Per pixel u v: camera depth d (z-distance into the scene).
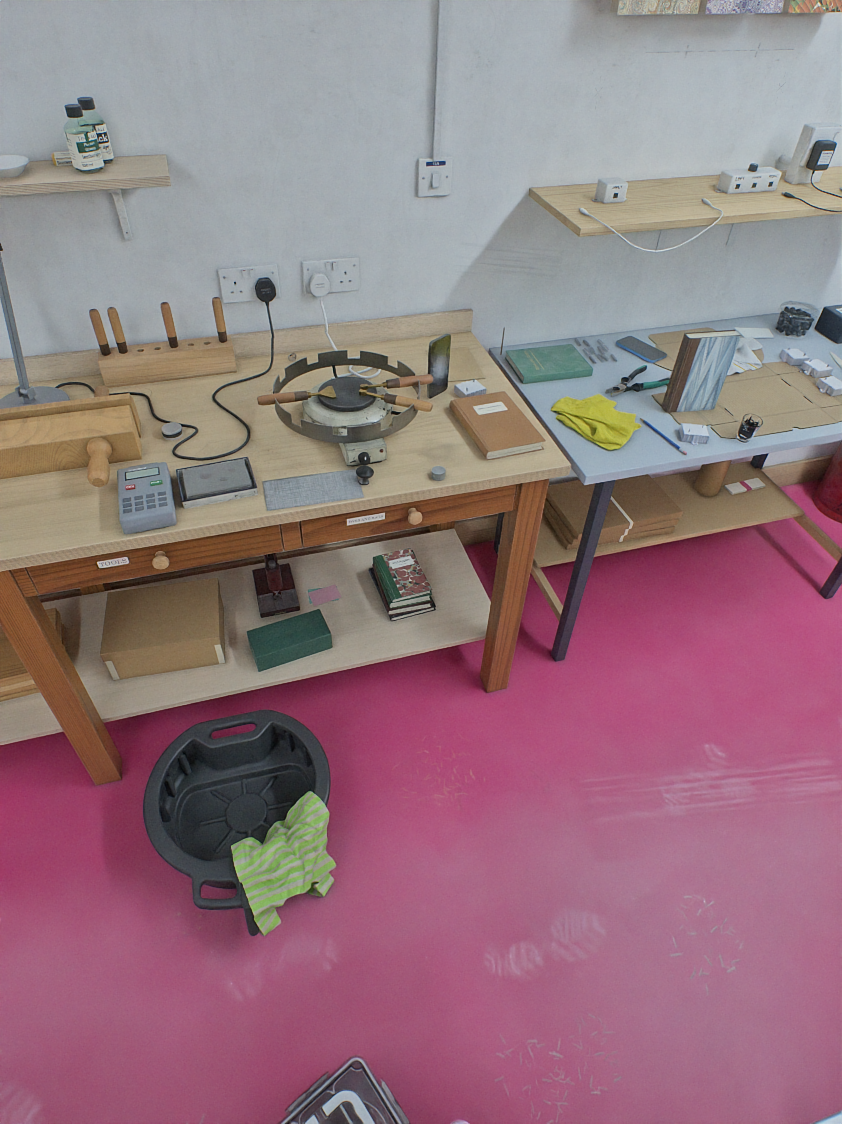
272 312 1.838
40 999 1.550
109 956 1.615
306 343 1.883
